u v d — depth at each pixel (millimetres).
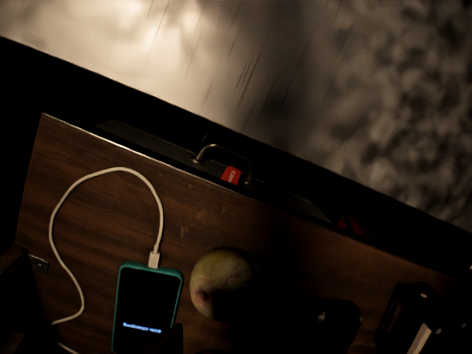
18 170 670
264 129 238
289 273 332
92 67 210
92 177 275
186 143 514
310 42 222
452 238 1307
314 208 487
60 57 205
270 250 320
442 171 268
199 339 349
